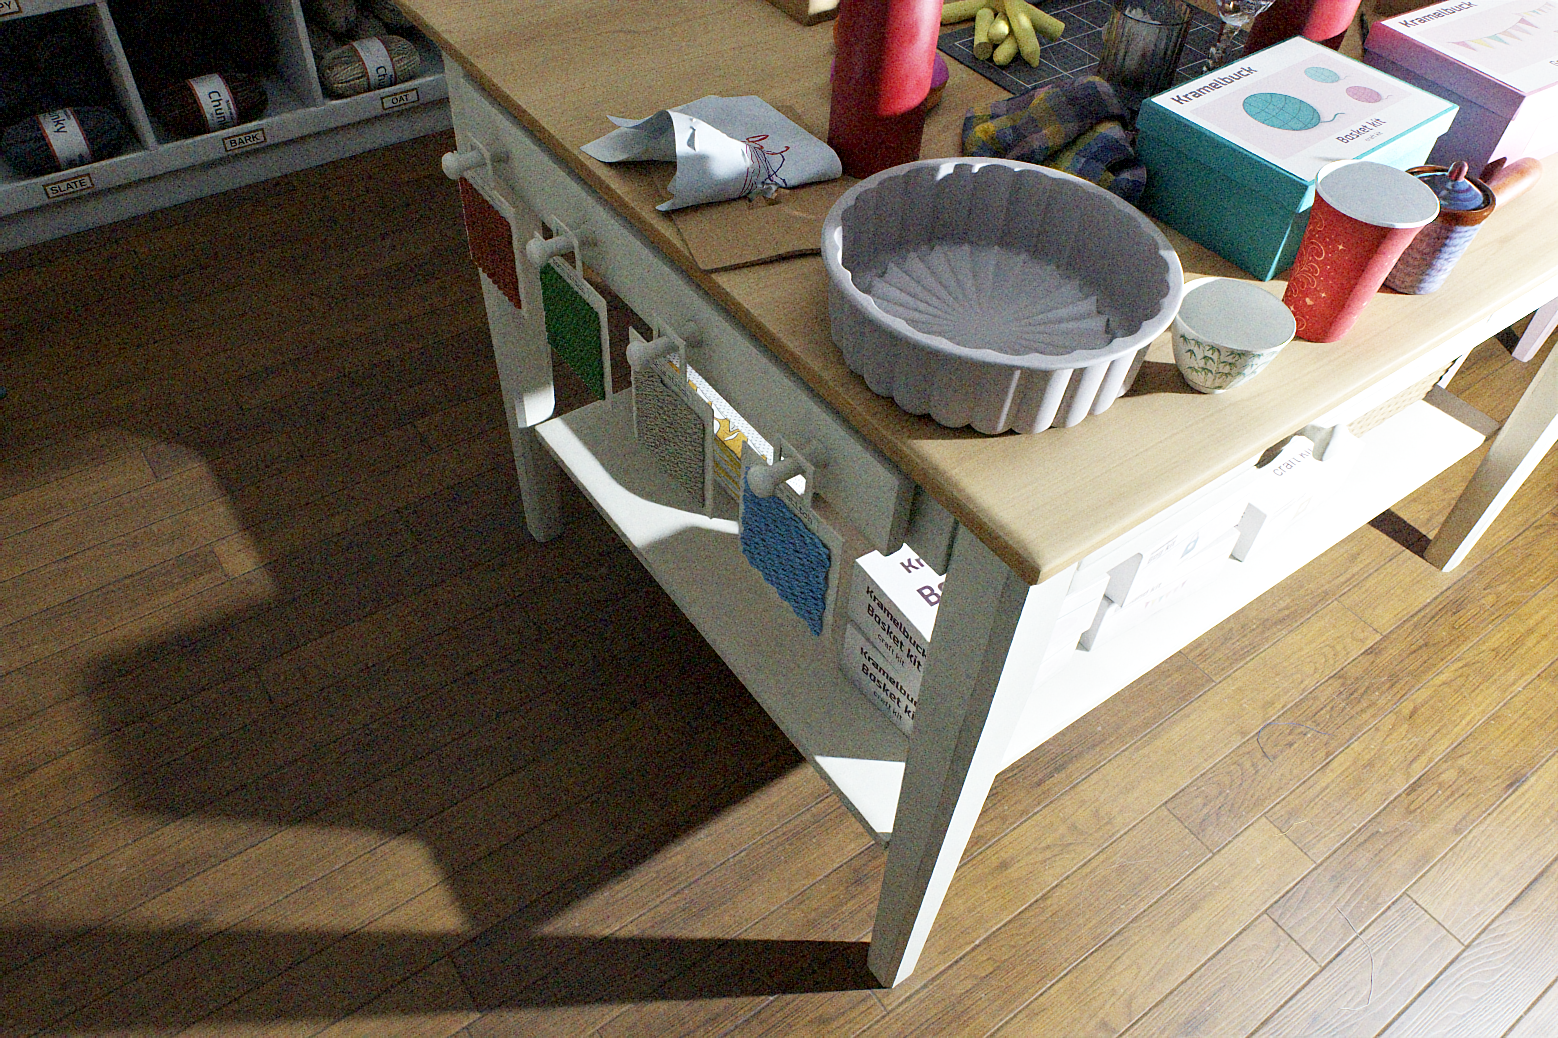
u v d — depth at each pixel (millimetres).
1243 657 1643
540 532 1707
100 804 1405
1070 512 723
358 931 1317
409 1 1154
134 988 1262
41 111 2148
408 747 1479
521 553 1706
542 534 1709
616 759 1482
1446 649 1671
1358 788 1508
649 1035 1256
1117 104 951
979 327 832
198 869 1356
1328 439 893
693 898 1363
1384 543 1807
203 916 1319
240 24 2273
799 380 857
